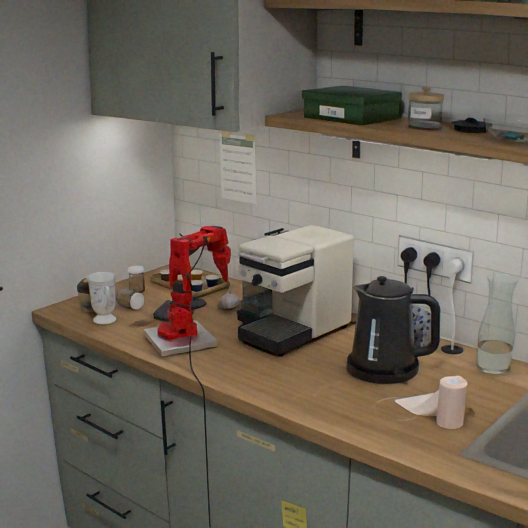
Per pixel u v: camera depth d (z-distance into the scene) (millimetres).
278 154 2444
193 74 2114
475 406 1858
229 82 2040
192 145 2672
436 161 2102
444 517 1628
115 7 2245
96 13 2305
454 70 1997
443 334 2225
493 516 1546
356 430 1769
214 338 2195
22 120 2267
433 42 2013
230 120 2071
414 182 2162
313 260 2123
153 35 2174
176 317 2168
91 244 2565
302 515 1905
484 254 2079
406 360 1985
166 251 2826
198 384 1998
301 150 2384
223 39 2016
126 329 2304
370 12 2116
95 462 2459
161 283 2634
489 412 1829
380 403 1883
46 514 2644
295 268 2079
